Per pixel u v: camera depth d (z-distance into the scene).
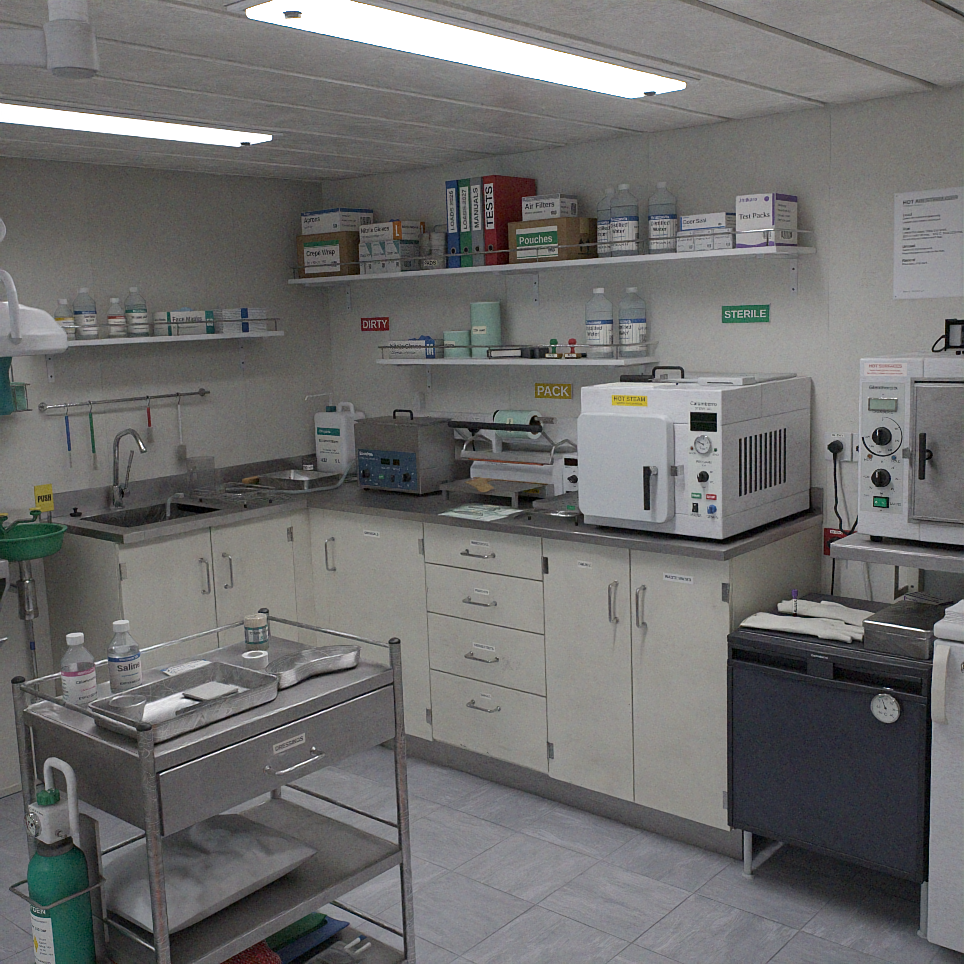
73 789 1.948
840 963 2.698
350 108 3.017
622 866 3.197
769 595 3.217
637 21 2.200
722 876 3.123
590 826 3.449
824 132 3.285
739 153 3.466
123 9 1.987
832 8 2.158
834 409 3.380
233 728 1.991
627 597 3.256
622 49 2.483
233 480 4.441
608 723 3.364
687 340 3.673
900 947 2.755
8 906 3.104
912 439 2.733
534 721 3.555
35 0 1.914
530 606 3.500
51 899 1.943
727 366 3.592
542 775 3.651
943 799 2.619
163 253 4.148
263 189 4.470
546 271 4.004
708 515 3.063
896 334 3.229
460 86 2.774
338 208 4.331
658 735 3.251
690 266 3.629
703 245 3.375
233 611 3.907
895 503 2.789
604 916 2.940
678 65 2.660
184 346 4.244
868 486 2.828
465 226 3.908
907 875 2.729
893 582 3.181
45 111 2.834
